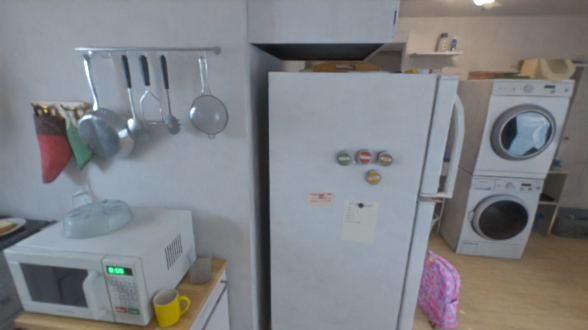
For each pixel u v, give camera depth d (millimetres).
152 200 1228
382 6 935
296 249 1259
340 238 1214
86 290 800
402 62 2982
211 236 1242
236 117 1060
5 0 1051
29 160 1258
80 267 836
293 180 1160
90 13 1020
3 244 1152
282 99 1065
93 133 1077
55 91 1135
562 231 2896
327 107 1053
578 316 1905
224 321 1280
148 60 1042
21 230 1251
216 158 1124
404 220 1151
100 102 1122
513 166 2267
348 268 1255
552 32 2674
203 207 1202
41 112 1154
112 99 1110
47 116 1120
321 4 958
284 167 1148
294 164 1138
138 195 1231
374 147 1076
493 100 2150
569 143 2824
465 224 2460
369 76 1002
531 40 2717
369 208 1154
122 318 879
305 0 962
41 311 917
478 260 2509
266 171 1473
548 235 2882
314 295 1324
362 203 1149
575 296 2090
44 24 1057
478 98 2318
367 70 1137
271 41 1017
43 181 1165
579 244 2799
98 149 1111
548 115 2071
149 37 1016
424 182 1095
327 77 1021
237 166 1121
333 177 1134
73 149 1165
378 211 1154
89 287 807
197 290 1052
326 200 1168
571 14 2585
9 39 1096
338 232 1207
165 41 1012
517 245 2456
